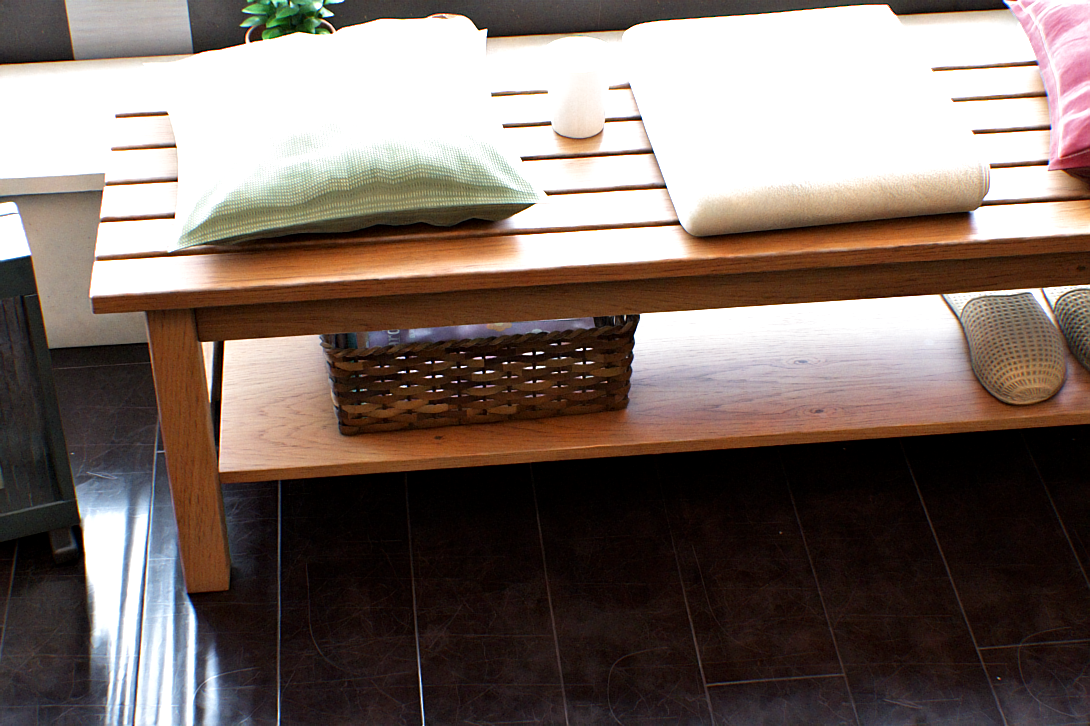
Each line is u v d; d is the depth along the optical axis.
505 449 2.388
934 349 2.533
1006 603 2.383
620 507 2.524
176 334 2.197
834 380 2.485
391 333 2.527
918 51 2.417
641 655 2.322
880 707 2.255
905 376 2.490
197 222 2.131
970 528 2.487
